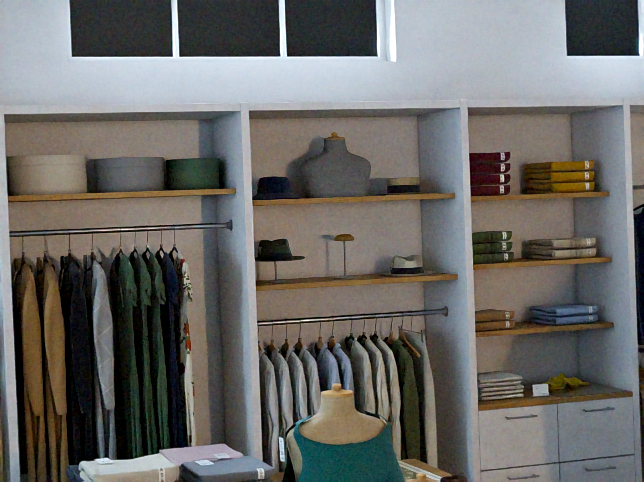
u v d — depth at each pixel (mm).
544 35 7244
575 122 7229
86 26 6619
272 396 6205
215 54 6828
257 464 4427
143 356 6196
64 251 6423
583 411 6710
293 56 6959
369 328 6922
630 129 6779
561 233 7268
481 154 6714
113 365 5996
